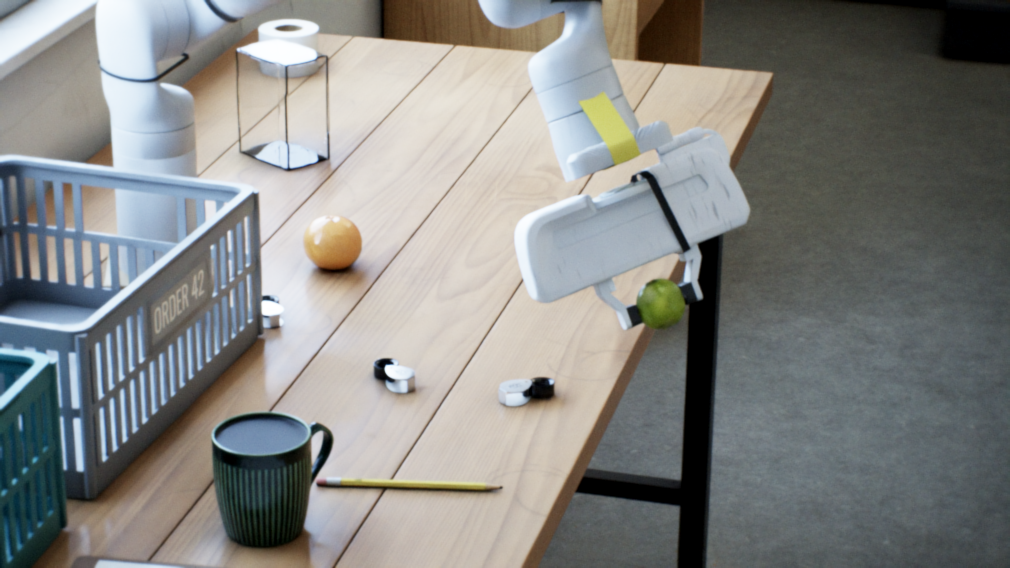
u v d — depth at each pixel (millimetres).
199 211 2457
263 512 2045
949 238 4968
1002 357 4403
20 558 2002
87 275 2648
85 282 2625
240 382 2384
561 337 2495
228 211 2359
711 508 3837
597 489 3571
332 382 2386
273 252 2713
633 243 1968
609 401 2365
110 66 2526
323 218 2652
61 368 2098
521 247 1963
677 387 4268
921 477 3946
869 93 5888
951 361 4384
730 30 6394
